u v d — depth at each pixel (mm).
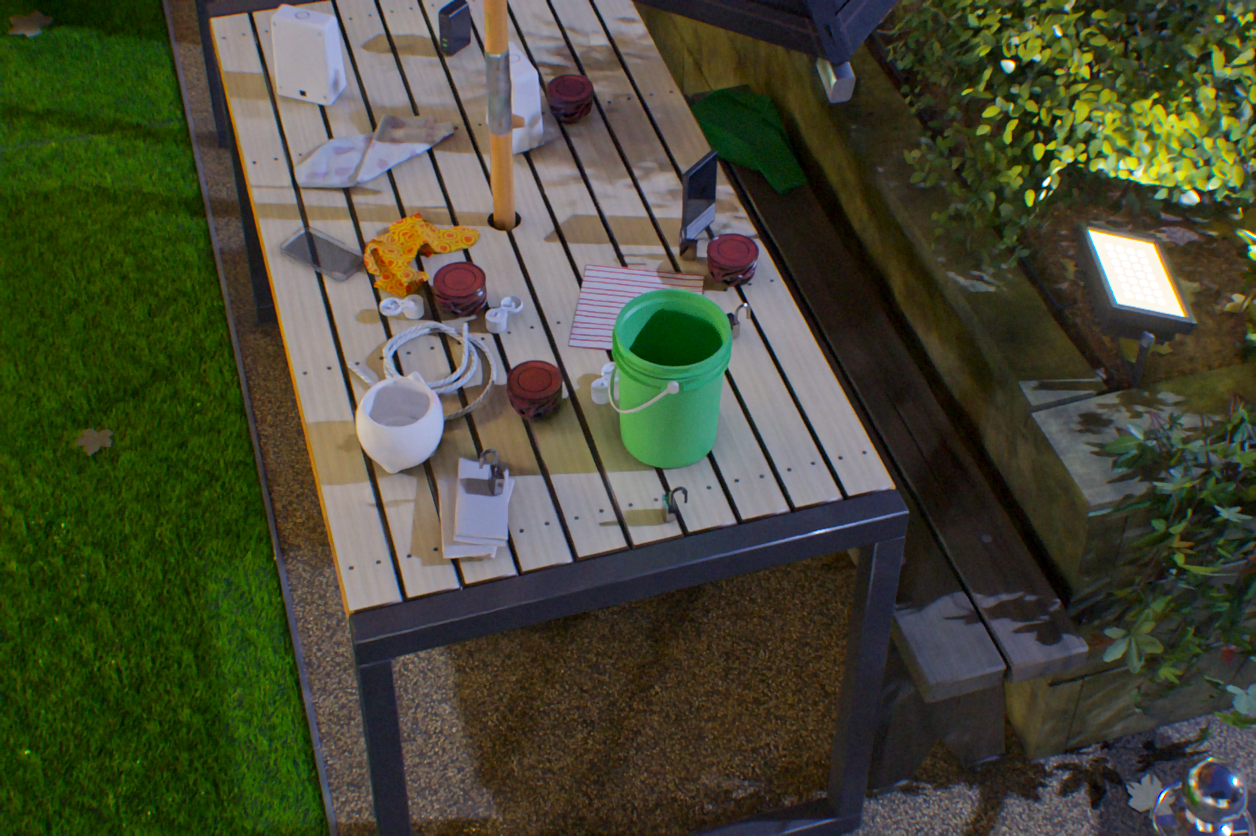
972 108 3467
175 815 3162
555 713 3311
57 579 3548
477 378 2826
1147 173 2952
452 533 2562
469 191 3169
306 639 3431
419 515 2616
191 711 3316
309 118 3321
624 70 3468
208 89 4736
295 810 3172
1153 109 2871
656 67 3451
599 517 2615
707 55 4370
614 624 3462
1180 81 2865
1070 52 2908
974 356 3157
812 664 3397
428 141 3250
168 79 4774
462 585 2542
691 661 3400
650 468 2687
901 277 3416
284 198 3150
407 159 3235
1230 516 2777
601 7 3602
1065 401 2946
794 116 3836
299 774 3226
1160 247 3030
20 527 3644
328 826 3149
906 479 3107
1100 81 2947
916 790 3199
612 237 3086
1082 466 2831
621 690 3350
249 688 3361
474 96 3376
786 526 2605
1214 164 3052
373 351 2868
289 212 3122
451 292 2898
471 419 2764
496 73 2899
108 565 3573
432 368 2841
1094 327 3084
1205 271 3191
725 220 3116
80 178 4453
